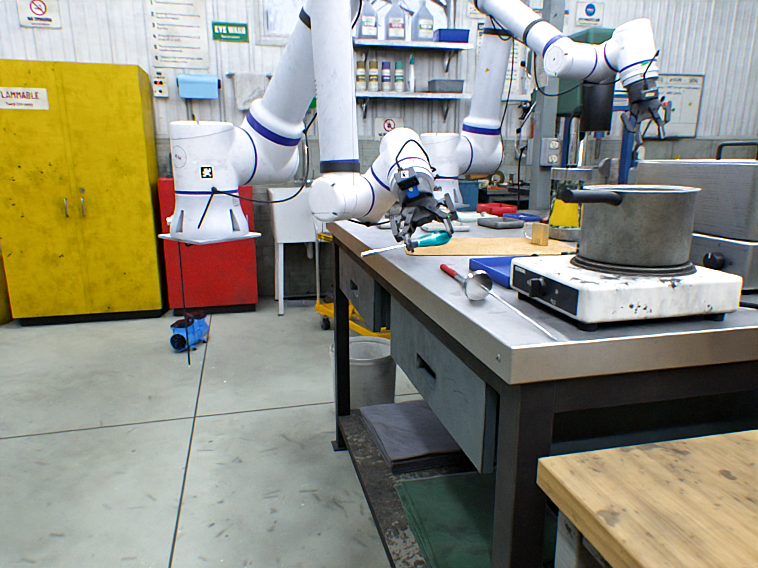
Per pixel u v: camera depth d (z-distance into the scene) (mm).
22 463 2071
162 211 3674
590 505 517
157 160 4032
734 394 898
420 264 1118
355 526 1709
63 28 3723
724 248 888
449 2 4314
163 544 1638
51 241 3562
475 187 4025
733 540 473
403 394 2634
